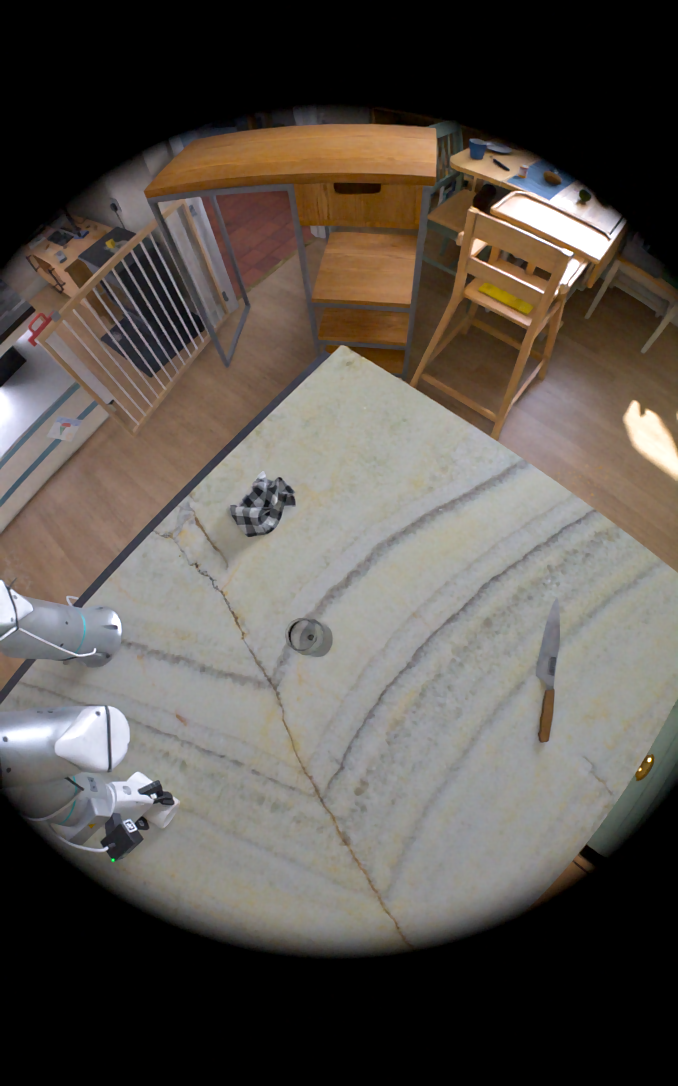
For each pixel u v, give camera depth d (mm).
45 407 1789
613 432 1742
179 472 1857
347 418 1049
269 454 1031
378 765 768
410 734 783
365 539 931
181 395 2016
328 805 748
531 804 713
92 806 533
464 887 669
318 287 1552
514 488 943
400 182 1033
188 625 897
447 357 1956
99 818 529
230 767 787
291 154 1104
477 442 993
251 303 2209
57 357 1334
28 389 1850
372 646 848
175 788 778
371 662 837
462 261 1224
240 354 2076
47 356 1920
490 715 781
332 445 1025
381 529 936
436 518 934
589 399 1812
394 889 681
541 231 1208
